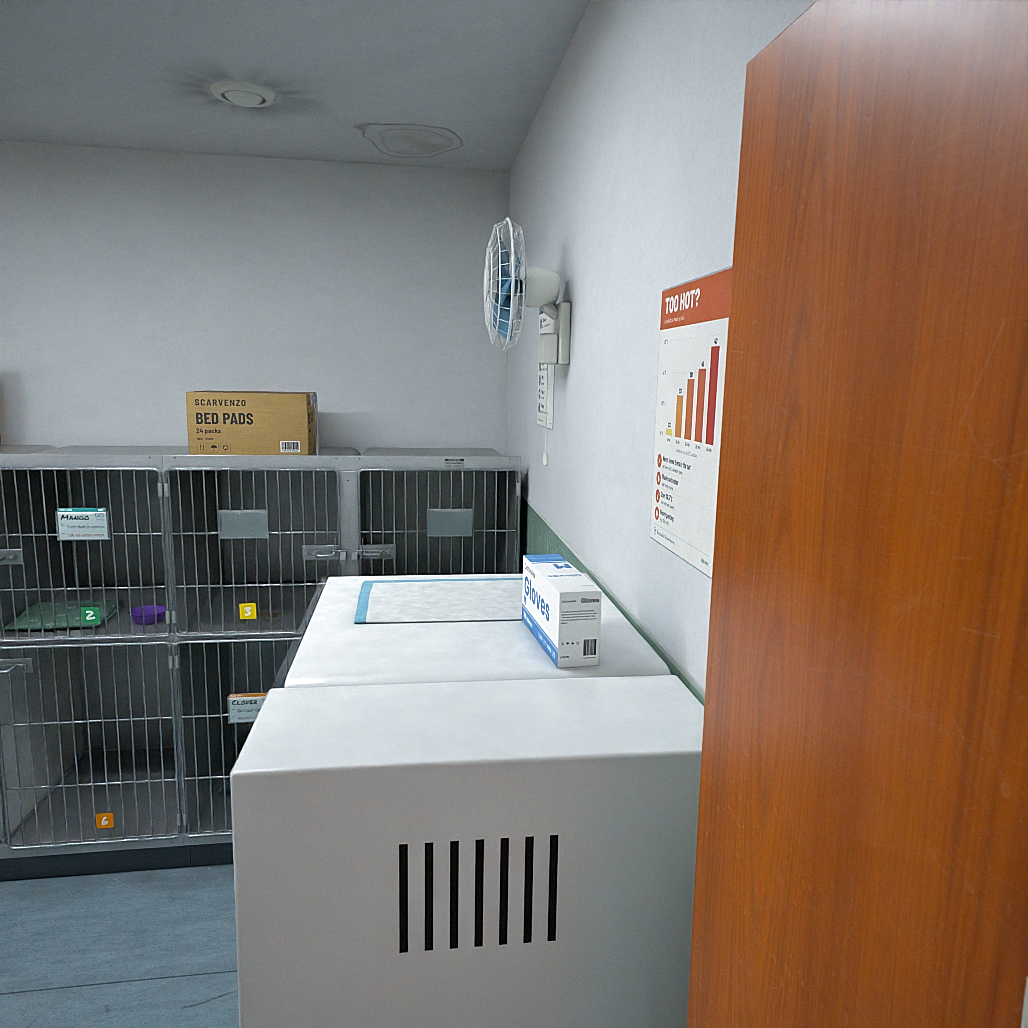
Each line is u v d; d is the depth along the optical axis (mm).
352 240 3257
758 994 581
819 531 487
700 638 1127
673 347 1229
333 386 3349
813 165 493
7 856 2787
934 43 385
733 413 610
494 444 3479
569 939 963
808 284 498
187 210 3161
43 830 2879
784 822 536
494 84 2329
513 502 2884
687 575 1178
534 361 2649
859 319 444
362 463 2702
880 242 425
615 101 1586
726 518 624
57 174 3084
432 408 3417
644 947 978
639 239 1420
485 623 1411
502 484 3238
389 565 3489
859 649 446
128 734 3474
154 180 3128
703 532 1105
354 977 935
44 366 3196
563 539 2141
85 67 2287
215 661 3243
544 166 2431
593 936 967
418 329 3352
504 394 3446
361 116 2637
